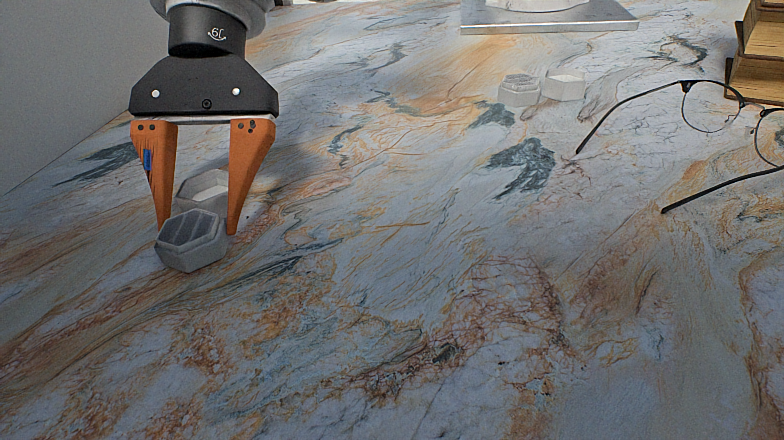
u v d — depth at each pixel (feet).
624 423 0.659
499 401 0.700
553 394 0.703
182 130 1.599
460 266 0.947
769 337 0.759
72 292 0.963
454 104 1.622
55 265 1.039
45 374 0.797
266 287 0.936
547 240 0.995
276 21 2.841
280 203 1.184
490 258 0.961
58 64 1.478
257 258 1.012
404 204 1.142
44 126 1.436
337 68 2.029
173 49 1.042
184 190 1.153
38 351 0.840
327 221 1.106
